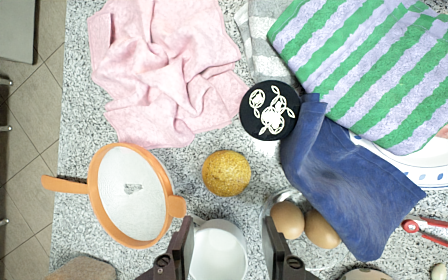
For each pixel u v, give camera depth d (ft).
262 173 0.986
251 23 0.800
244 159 0.936
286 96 0.698
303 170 0.723
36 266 4.890
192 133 1.004
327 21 0.694
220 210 1.056
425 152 0.819
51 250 1.316
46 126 4.322
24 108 4.370
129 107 0.993
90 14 1.055
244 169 0.911
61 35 3.972
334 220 0.670
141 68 0.879
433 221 0.818
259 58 0.815
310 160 0.822
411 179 0.811
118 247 1.214
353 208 0.692
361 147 0.794
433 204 0.862
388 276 0.877
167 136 1.009
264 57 0.806
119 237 1.044
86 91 1.120
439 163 0.798
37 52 4.132
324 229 0.744
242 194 1.020
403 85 0.673
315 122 0.634
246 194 1.016
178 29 0.849
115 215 1.123
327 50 0.703
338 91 0.717
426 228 0.879
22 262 4.963
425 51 0.669
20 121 4.435
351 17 0.692
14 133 4.509
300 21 0.706
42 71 4.163
